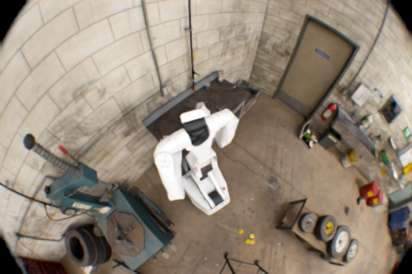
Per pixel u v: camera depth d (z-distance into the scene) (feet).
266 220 5.548
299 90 8.058
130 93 3.469
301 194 6.125
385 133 3.473
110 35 1.936
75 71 1.786
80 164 1.952
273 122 8.590
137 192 5.052
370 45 2.164
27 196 1.197
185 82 5.072
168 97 4.884
